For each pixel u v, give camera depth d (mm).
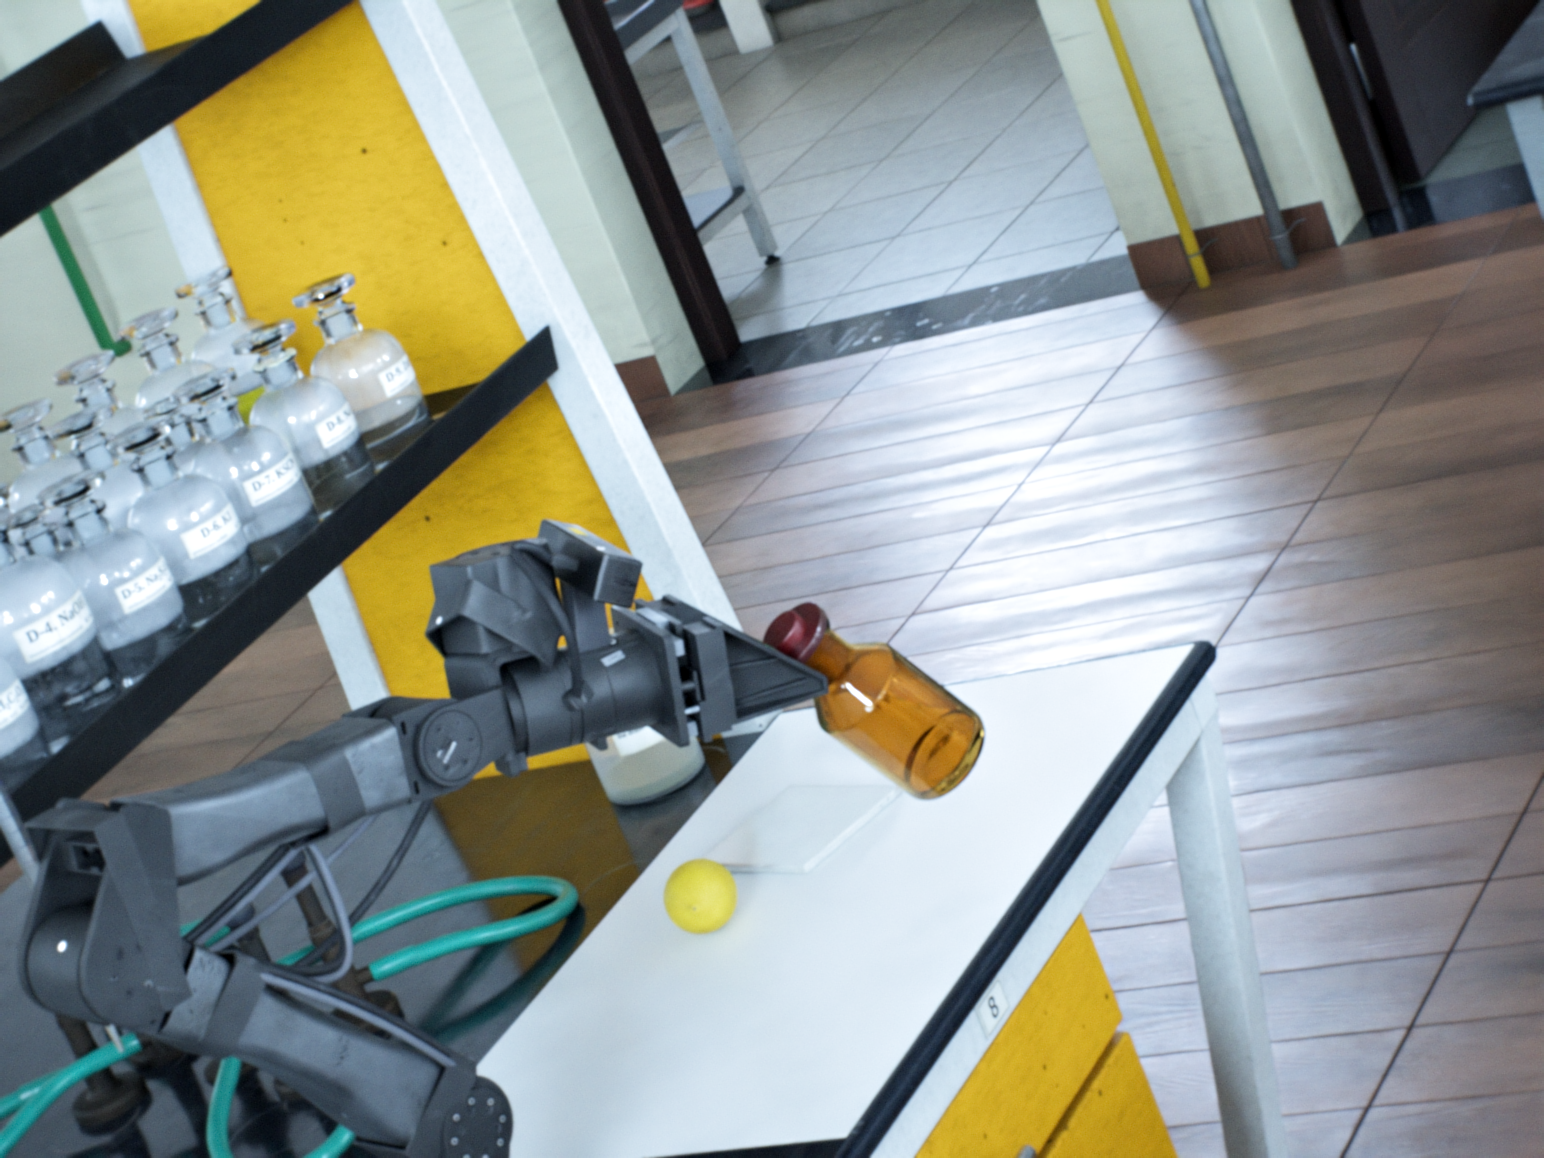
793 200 8430
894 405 6800
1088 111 6760
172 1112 2966
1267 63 6582
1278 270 6681
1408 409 5819
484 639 2428
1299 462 5787
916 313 7273
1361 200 6779
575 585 2445
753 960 2819
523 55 7184
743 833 3023
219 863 2300
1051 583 5713
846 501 6416
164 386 7890
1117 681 3041
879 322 7311
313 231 3204
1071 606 5598
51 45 7622
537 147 7262
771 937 2844
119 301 7840
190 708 6726
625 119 7323
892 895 2831
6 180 2669
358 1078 2359
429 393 3229
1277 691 5046
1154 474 5976
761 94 9534
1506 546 5201
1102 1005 2849
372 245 3186
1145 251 6833
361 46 3103
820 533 6316
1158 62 6664
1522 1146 3813
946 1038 2616
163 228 7710
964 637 5645
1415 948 4267
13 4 7615
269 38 2944
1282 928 4430
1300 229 6691
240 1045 2308
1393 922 4342
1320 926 4399
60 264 7860
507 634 2425
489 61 7221
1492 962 4174
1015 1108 2719
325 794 2344
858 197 8240
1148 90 6695
